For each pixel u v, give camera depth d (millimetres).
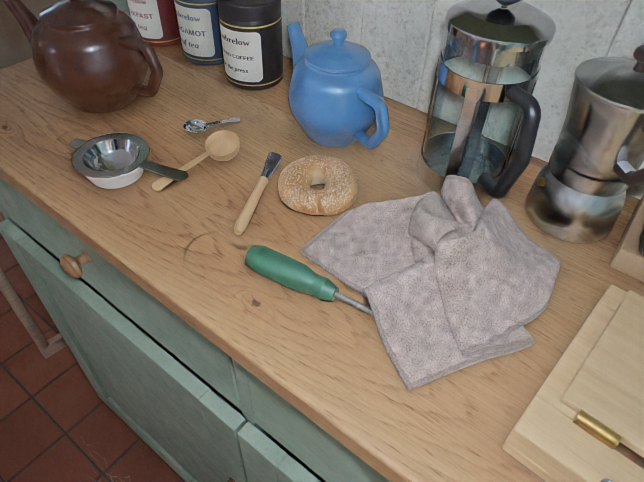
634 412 379
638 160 465
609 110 430
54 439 1278
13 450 1256
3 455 1247
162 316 594
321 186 585
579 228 515
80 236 544
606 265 510
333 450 485
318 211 539
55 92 650
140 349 674
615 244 531
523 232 511
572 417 384
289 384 411
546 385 402
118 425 1307
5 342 1470
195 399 634
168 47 819
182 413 768
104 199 561
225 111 691
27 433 1287
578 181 489
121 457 1253
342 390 408
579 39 528
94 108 668
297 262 469
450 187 528
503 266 444
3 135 640
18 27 2181
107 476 1221
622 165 457
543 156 625
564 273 501
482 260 437
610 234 541
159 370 670
